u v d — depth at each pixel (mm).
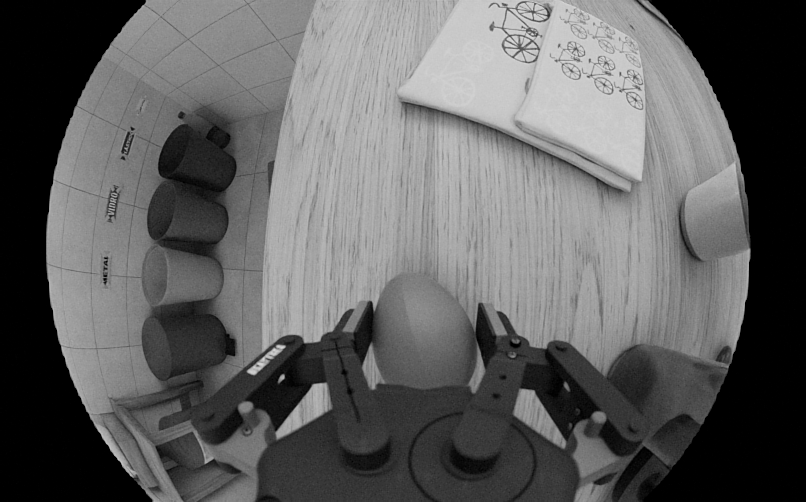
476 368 170
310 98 225
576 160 163
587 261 163
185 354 829
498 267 176
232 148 1212
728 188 73
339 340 107
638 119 145
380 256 193
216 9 517
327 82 224
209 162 996
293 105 228
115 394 582
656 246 151
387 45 216
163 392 843
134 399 664
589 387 69
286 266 208
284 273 208
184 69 755
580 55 166
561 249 168
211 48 693
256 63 835
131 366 730
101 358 565
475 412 59
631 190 160
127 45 418
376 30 222
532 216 175
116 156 680
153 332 762
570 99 163
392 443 58
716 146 131
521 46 185
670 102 153
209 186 1090
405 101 199
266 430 67
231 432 61
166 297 804
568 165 173
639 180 143
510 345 99
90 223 582
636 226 157
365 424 57
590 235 164
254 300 1073
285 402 93
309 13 637
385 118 206
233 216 1151
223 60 776
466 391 79
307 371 103
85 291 543
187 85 861
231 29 632
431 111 199
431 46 196
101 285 637
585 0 181
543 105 165
